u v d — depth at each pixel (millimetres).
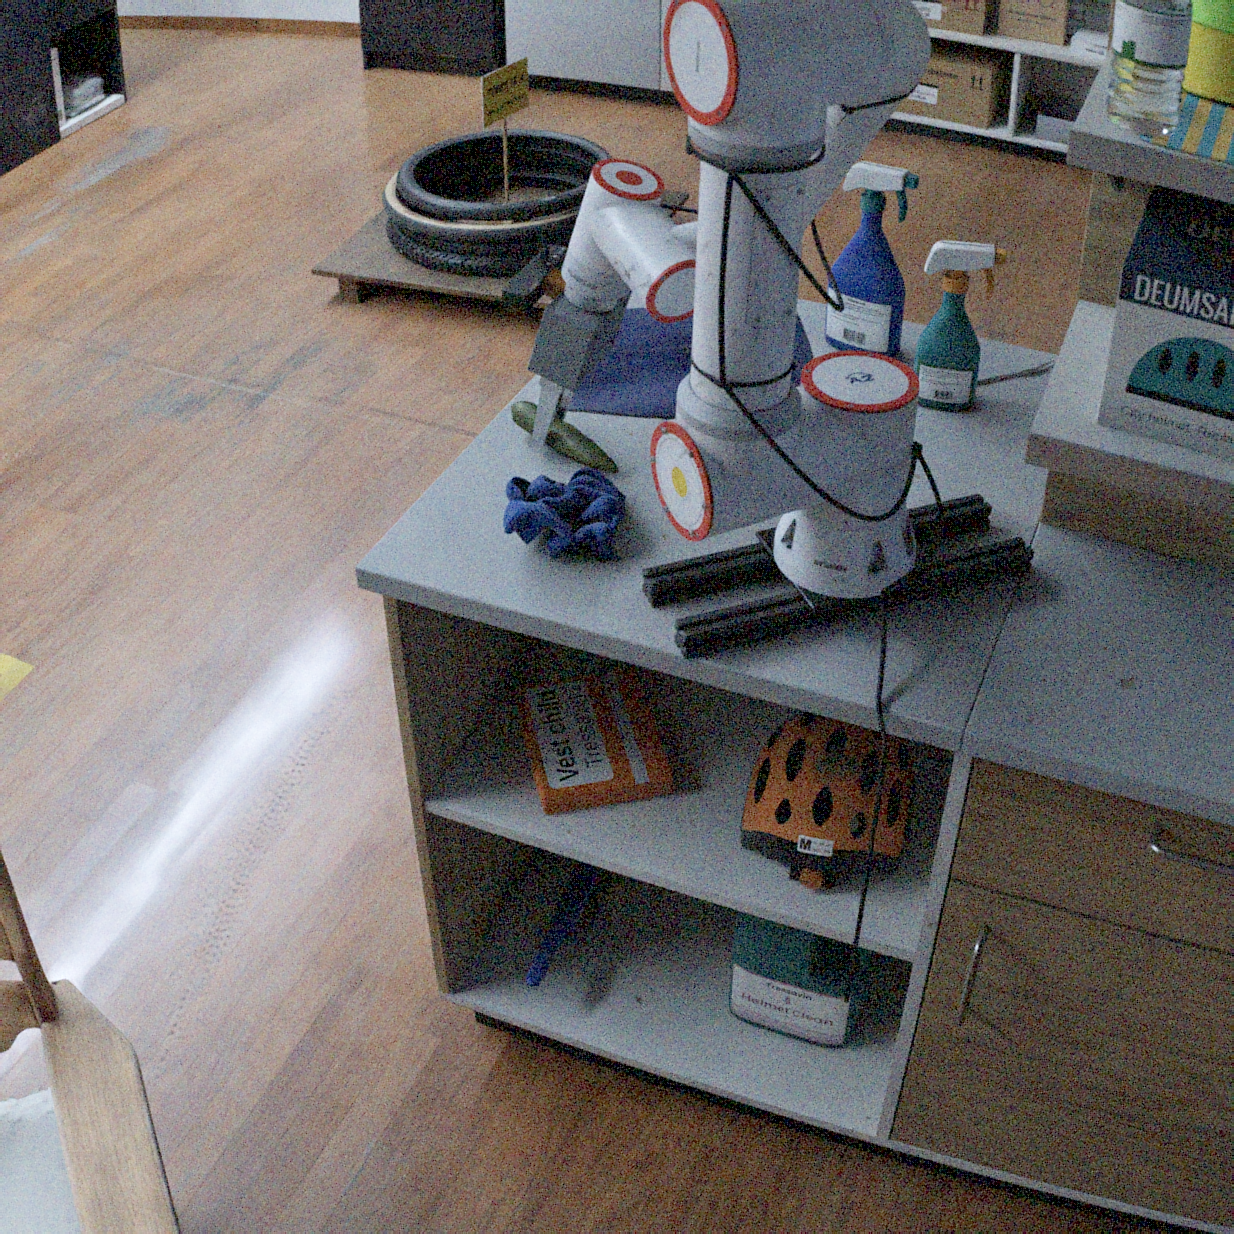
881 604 1542
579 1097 2144
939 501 1498
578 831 1876
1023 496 1773
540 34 5190
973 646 1559
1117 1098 1738
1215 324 1242
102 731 2731
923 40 1215
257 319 3987
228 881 2455
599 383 1958
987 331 3940
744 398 1369
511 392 3666
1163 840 1481
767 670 1529
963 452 1846
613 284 1648
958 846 1596
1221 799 1384
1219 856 1463
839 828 1743
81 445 3507
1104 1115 1766
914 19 1201
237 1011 2248
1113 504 1678
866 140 1357
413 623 1769
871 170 1874
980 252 1789
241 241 4390
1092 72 4947
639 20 5018
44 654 2902
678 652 1550
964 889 1630
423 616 1789
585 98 5324
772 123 1182
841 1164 2052
